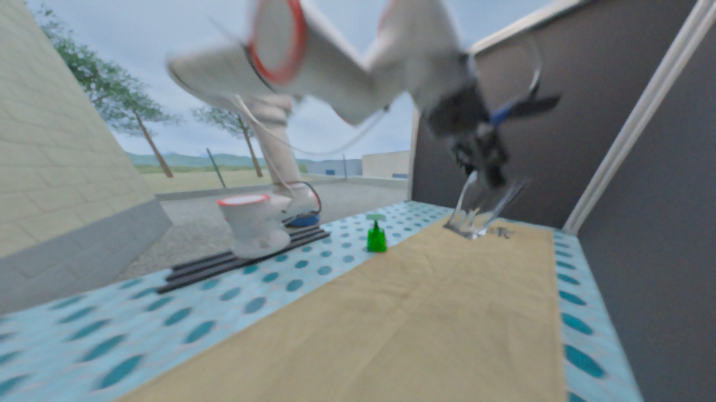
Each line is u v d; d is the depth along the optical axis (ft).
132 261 4.688
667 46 1.195
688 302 0.535
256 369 0.653
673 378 0.490
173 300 1.008
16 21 4.148
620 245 0.982
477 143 0.542
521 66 1.762
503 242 1.640
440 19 0.498
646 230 0.837
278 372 0.642
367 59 0.628
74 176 4.016
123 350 0.734
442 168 2.790
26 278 2.590
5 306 2.294
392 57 0.584
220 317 0.886
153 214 6.589
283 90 0.602
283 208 1.488
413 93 0.649
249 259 1.331
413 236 1.820
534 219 2.067
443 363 0.660
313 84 0.506
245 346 0.738
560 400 0.551
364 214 2.673
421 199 3.332
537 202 1.997
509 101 1.915
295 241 1.753
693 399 0.433
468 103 0.574
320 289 1.069
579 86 1.527
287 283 1.133
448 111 0.604
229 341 0.761
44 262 2.868
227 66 0.612
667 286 0.620
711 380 0.417
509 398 0.558
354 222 2.310
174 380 0.625
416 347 0.719
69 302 1.010
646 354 0.589
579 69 1.500
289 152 1.550
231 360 0.686
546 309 0.890
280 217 1.503
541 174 1.897
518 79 1.808
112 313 0.925
